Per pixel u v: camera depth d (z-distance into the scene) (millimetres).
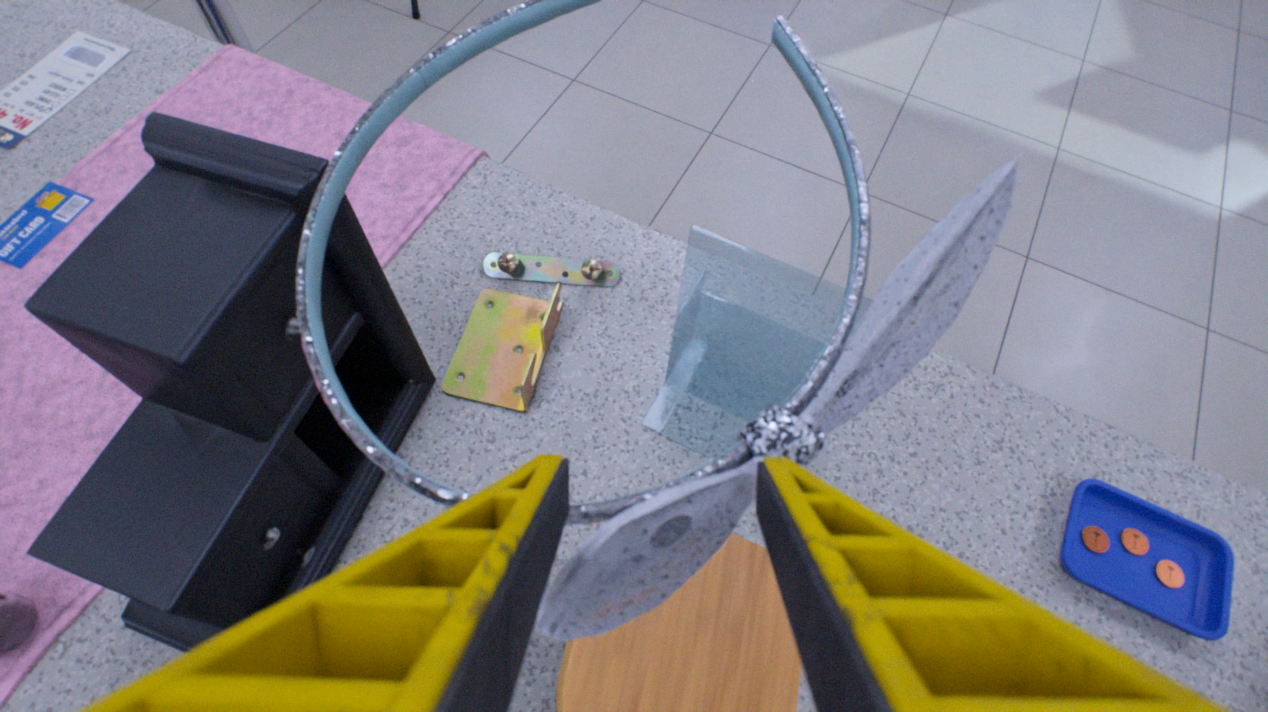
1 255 580
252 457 383
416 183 635
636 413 531
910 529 493
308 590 66
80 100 682
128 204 349
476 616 61
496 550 76
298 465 422
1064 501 506
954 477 513
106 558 354
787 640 224
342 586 67
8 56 712
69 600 447
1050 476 516
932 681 63
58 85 691
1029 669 61
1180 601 470
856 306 137
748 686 213
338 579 68
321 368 140
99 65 707
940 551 75
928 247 112
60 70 702
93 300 319
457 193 635
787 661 222
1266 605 473
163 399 382
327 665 65
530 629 81
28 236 591
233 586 397
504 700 68
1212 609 461
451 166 645
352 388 513
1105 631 462
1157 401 1595
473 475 503
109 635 442
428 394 534
